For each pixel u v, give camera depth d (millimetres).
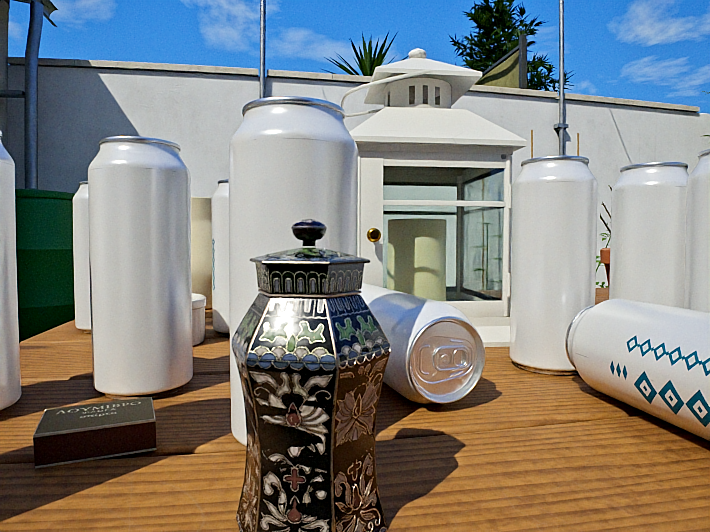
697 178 322
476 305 470
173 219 306
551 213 353
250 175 213
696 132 3221
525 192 367
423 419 272
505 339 465
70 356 412
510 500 184
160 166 297
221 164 2610
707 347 218
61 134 2441
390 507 180
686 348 227
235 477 203
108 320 292
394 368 282
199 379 349
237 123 2617
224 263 500
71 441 211
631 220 386
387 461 219
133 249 291
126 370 293
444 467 213
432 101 500
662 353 239
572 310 353
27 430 247
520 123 2950
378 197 456
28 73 2271
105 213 289
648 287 377
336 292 152
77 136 2457
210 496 187
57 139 2439
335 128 221
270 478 148
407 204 459
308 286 149
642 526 164
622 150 3105
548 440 241
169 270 304
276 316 148
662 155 3171
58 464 209
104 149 297
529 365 367
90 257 300
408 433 255
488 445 236
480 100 2891
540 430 255
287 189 209
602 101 3038
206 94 2578
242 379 162
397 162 457
